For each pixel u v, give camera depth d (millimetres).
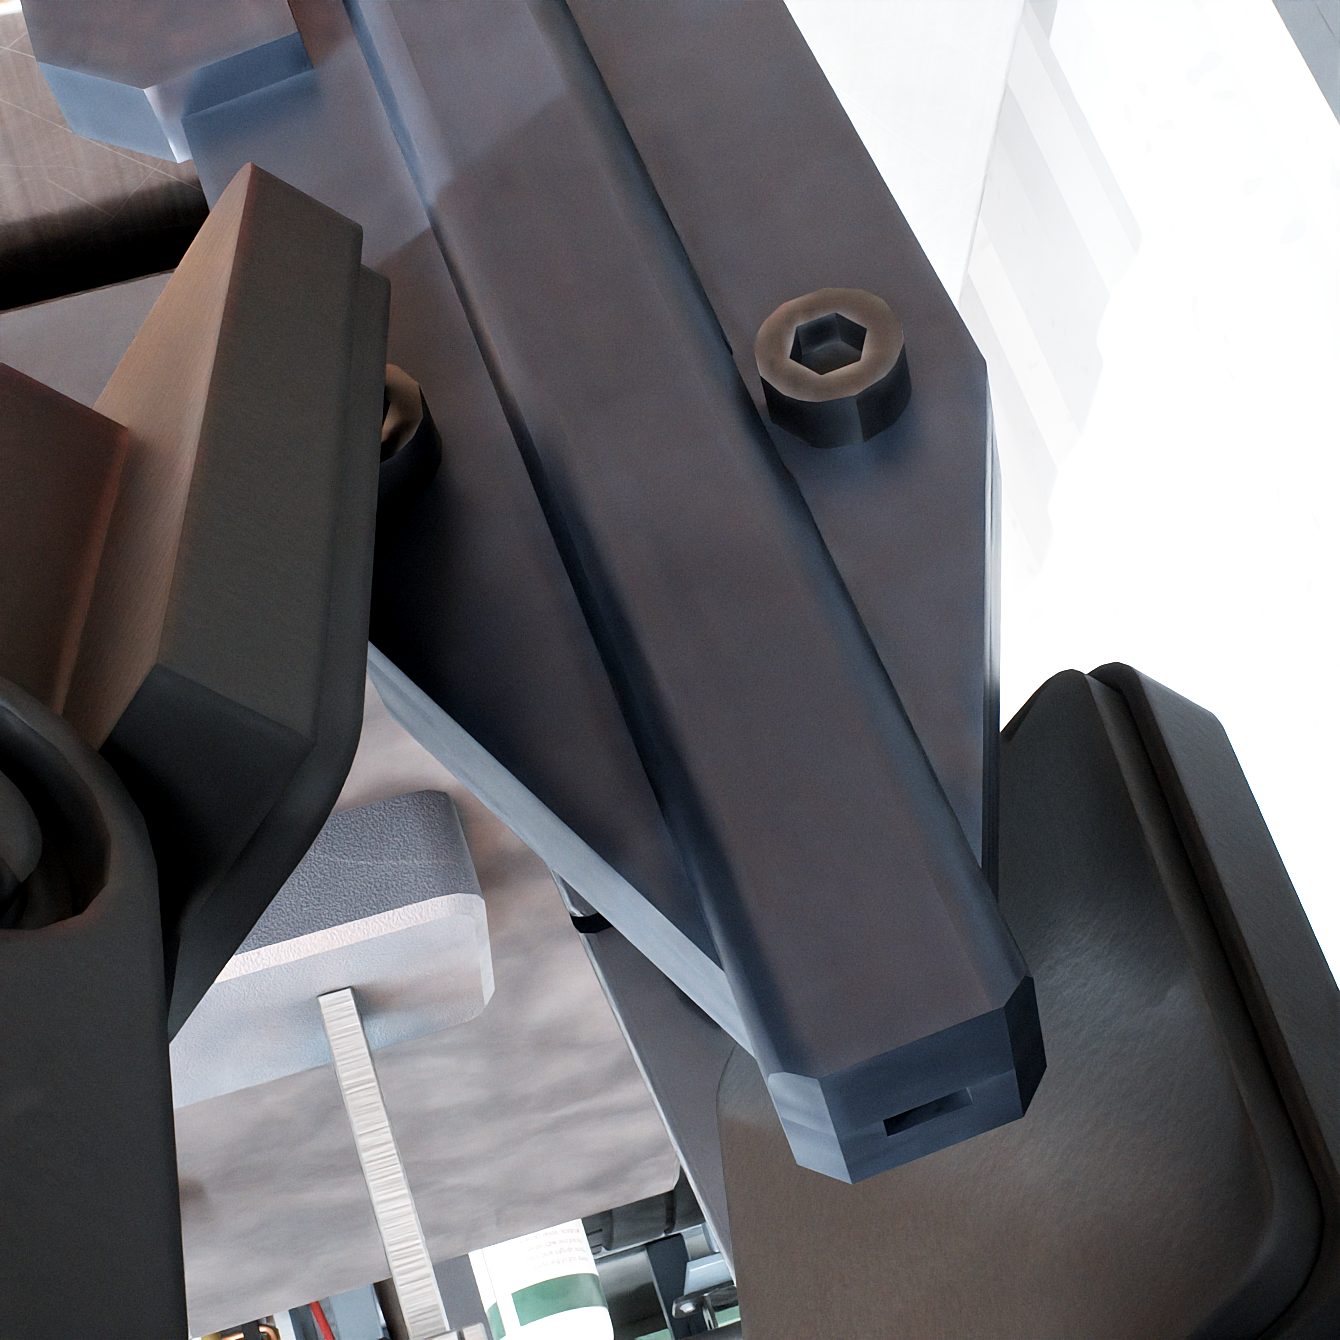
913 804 94
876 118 629
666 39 123
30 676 81
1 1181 56
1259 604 640
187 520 77
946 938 91
